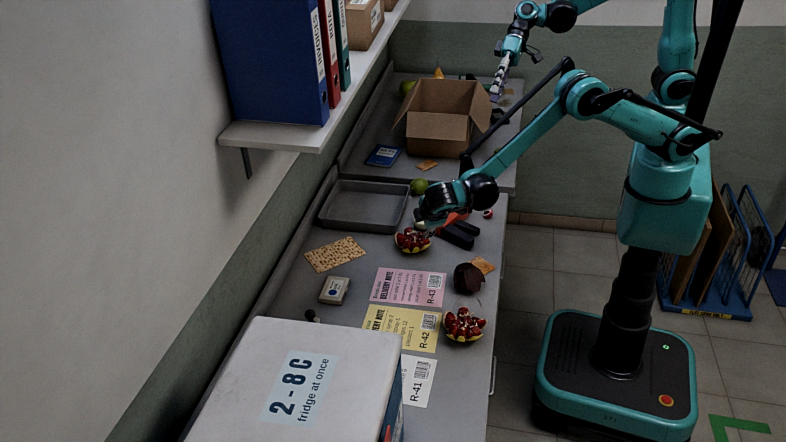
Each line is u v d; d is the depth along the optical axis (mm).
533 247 3364
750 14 2707
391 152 2430
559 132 3167
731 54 2809
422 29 2990
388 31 1954
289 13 1291
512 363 2711
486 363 1566
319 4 1371
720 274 3034
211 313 1468
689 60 1852
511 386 2612
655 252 1999
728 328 2869
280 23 1307
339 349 1204
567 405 2297
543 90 3053
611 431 2316
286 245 1913
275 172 1773
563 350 2452
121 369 1154
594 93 1424
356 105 2581
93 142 1019
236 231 1558
